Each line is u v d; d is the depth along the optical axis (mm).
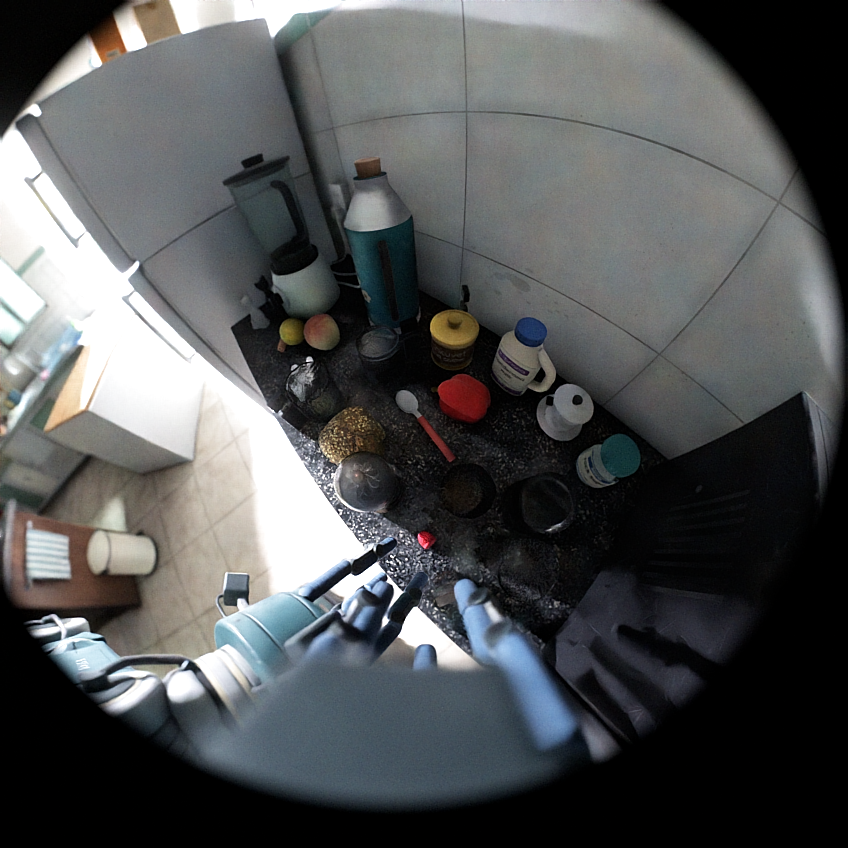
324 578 162
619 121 134
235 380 839
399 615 161
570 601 214
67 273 975
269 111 406
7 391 755
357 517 338
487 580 259
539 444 364
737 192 81
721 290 142
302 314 593
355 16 192
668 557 135
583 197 226
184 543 961
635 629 103
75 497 1092
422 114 295
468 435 395
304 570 897
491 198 331
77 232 2200
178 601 750
